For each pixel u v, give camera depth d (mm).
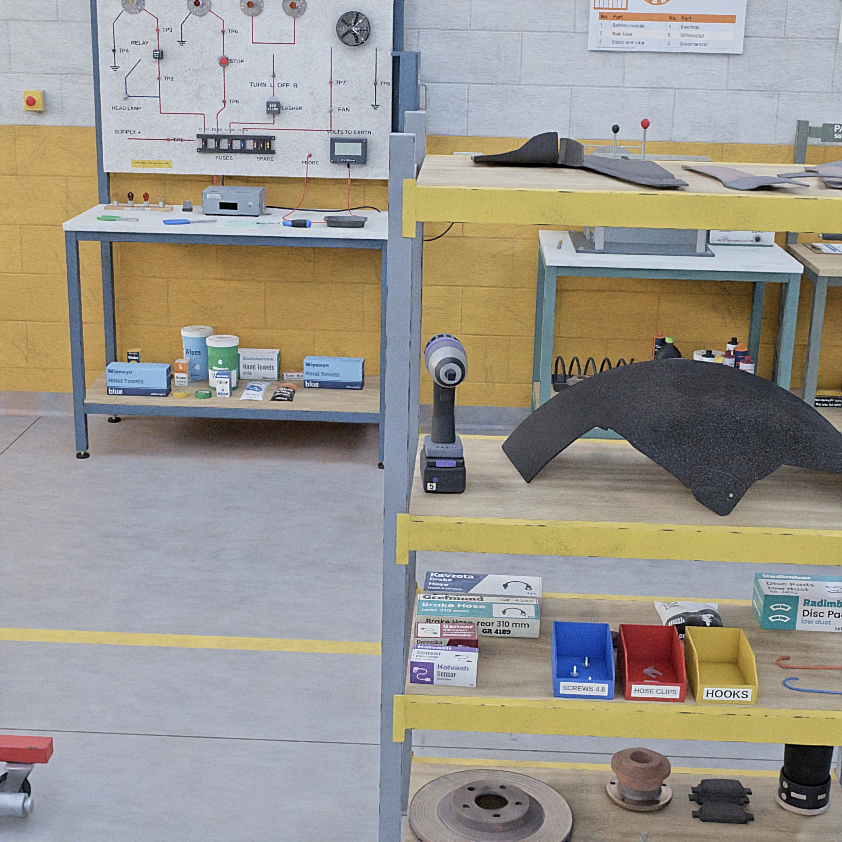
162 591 4141
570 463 2656
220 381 5305
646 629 2593
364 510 4837
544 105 5404
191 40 5263
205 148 5367
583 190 2190
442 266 5603
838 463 2433
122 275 5670
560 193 2177
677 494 2500
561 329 5657
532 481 2551
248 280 5654
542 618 2786
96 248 5642
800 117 5375
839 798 2907
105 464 5252
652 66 5344
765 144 5410
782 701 2472
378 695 3549
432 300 5645
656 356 5440
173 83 5312
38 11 5382
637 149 5437
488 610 2722
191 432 5661
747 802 2880
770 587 2771
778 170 2524
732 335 5634
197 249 5626
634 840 2745
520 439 2653
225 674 3641
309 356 5513
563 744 3333
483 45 5349
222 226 5037
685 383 2533
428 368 2423
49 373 5804
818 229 2176
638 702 2457
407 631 2914
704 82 5353
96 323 5733
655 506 2437
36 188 5582
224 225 5050
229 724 3391
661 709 2436
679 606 2784
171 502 4872
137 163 5406
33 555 4384
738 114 5382
